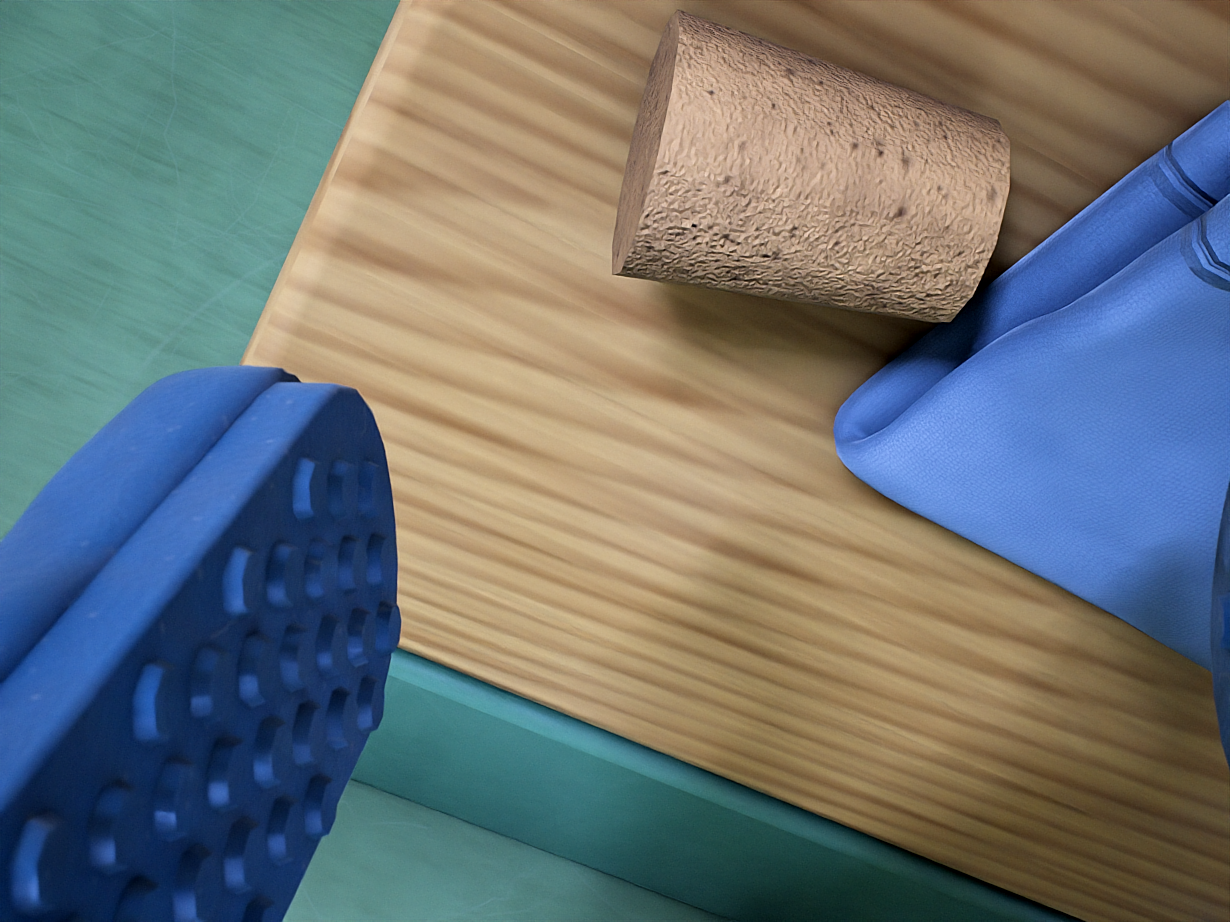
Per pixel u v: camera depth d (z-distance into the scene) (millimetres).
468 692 238
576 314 170
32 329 289
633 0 138
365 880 258
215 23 363
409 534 207
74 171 316
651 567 204
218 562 57
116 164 323
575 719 244
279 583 62
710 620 211
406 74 149
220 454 63
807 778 240
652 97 136
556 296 168
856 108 128
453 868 267
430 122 152
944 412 159
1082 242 146
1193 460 158
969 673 211
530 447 189
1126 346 142
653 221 127
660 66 135
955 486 166
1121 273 140
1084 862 247
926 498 168
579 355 175
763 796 253
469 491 197
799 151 126
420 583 215
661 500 193
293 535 65
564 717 243
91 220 311
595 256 163
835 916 277
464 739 247
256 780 61
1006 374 152
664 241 128
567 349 174
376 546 76
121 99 334
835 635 209
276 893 64
